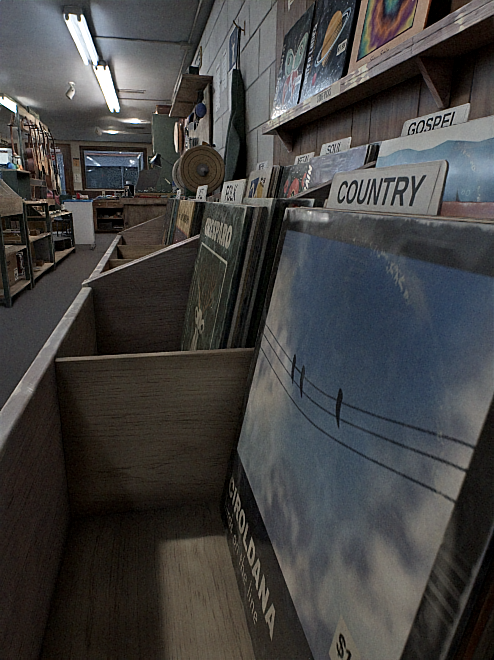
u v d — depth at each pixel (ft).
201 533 1.506
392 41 2.920
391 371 0.730
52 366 1.386
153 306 2.564
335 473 0.855
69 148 37.230
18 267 15.890
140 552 1.423
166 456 1.573
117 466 1.546
